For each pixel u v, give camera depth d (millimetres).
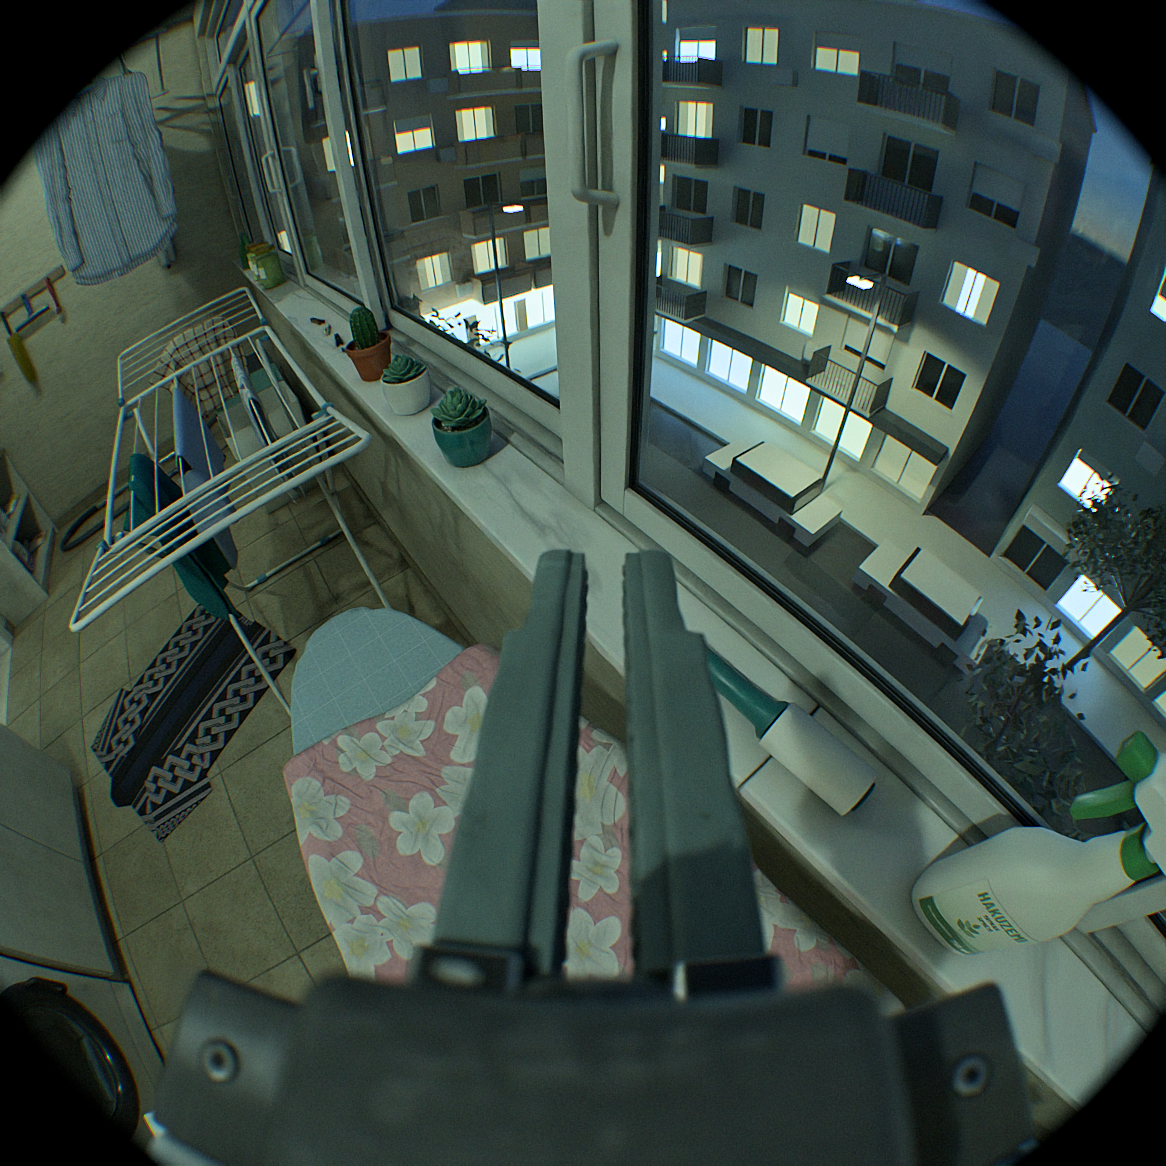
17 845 751
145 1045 727
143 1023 796
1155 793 141
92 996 682
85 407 2018
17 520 1731
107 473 2359
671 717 79
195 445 1014
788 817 417
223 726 1489
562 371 541
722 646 530
